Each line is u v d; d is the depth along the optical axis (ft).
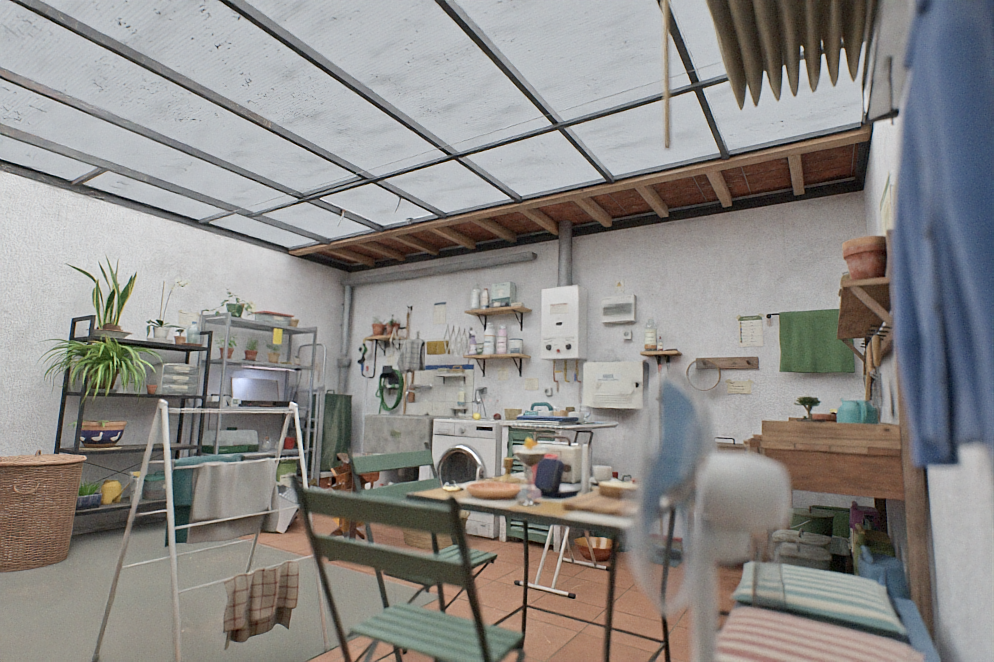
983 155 1.887
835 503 10.357
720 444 10.785
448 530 3.162
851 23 5.108
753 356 11.479
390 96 8.265
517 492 4.775
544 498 4.844
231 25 6.783
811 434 5.718
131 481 11.876
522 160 10.303
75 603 7.919
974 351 1.987
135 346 12.006
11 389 10.957
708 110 8.138
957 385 2.332
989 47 2.027
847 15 5.187
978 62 2.002
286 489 13.366
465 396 15.496
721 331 11.895
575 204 12.764
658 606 2.217
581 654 6.782
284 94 8.292
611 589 3.953
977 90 1.970
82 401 10.767
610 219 13.418
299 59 7.425
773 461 5.893
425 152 9.424
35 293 11.358
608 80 7.702
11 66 7.774
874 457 5.406
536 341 14.464
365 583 9.140
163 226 13.636
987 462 3.180
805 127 8.820
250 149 10.168
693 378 12.103
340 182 11.508
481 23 6.620
